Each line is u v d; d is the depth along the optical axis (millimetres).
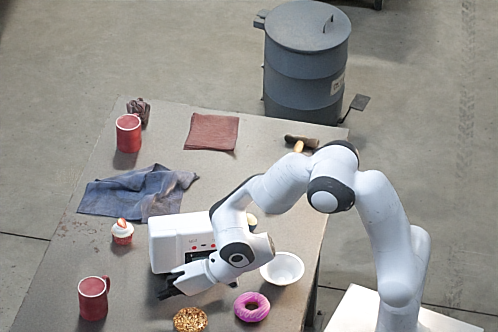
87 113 5837
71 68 6078
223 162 4298
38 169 5554
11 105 5867
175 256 3856
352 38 6300
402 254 3387
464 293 5074
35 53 6157
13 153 5626
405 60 6178
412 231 3509
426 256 3481
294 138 4352
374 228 3363
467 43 6290
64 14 6396
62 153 5633
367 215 3345
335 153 3349
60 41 6231
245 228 3592
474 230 5335
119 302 3830
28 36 6256
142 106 4412
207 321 3770
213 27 6342
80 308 3768
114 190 4173
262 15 5605
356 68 6124
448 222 5367
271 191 3387
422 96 5979
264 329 3764
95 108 5864
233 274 3656
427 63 6165
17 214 5347
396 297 3386
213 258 3665
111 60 6130
